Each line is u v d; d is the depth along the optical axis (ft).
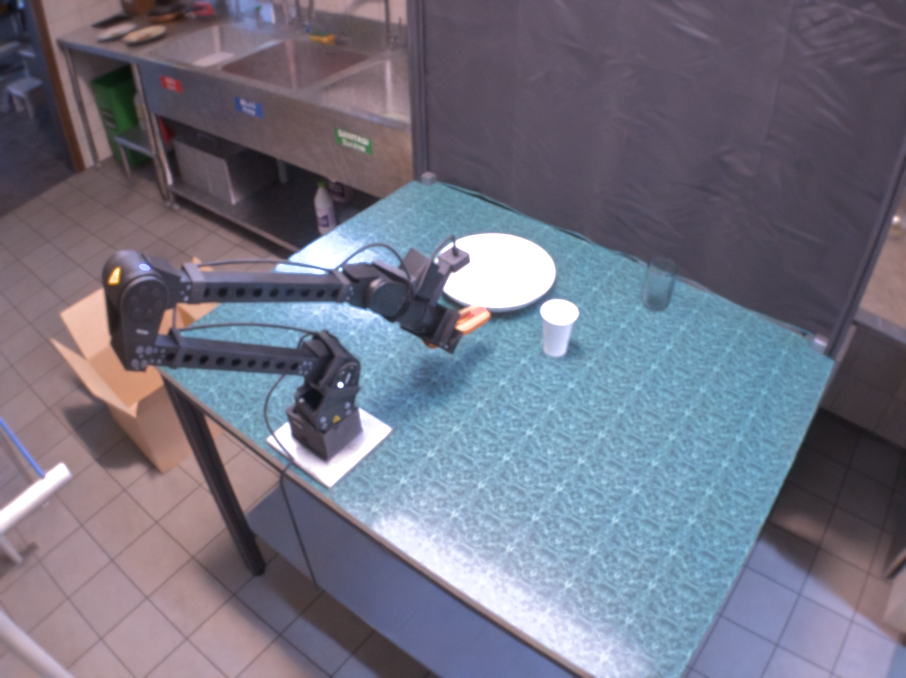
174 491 7.235
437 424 4.078
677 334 4.639
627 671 2.935
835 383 7.722
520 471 3.819
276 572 6.539
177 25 10.594
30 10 10.459
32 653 2.584
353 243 5.456
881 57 3.256
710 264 4.866
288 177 11.218
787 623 5.955
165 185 11.281
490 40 4.968
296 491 6.352
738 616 6.067
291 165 11.529
